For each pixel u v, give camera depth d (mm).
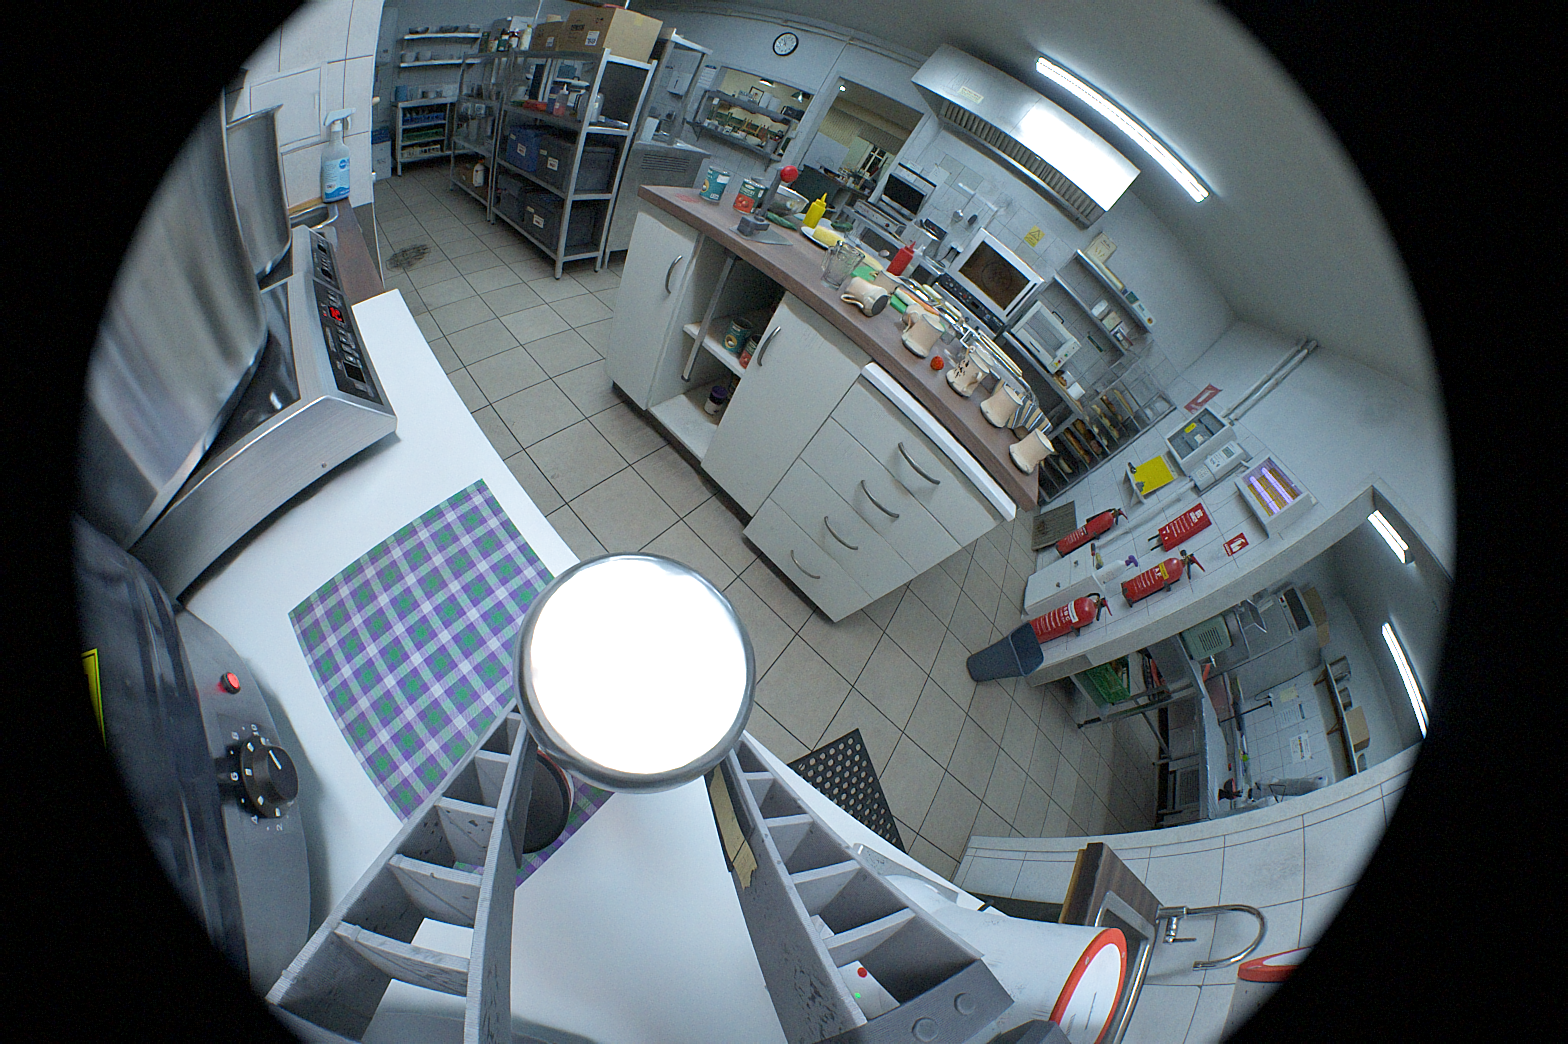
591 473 1378
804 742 1190
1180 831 489
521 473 1249
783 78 2320
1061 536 2350
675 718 64
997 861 990
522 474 1250
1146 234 1575
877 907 54
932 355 946
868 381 845
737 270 1175
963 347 991
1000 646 1484
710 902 215
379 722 179
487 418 1287
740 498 1424
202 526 101
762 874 60
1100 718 1697
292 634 163
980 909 266
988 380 997
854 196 4593
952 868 1088
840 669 1394
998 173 2045
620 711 60
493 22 1266
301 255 239
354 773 149
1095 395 2584
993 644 1538
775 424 1144
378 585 224
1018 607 2104
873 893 56
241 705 79
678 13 2035
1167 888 390
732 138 2876
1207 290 1439
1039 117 1199
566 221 1594
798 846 74
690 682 68
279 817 67
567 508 1268
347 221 421
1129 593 1349
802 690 1289
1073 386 2303
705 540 1443
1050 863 805
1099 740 1860
